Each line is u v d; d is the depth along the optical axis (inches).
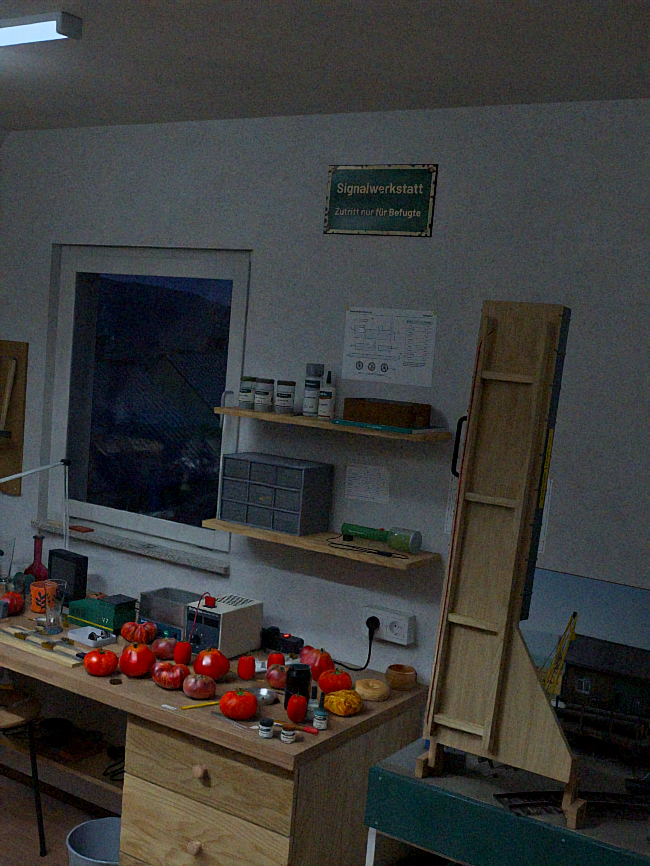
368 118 120.05
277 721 102.72
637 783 88.81
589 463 107.42
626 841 79.66
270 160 127.74
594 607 107.47
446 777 88.90
